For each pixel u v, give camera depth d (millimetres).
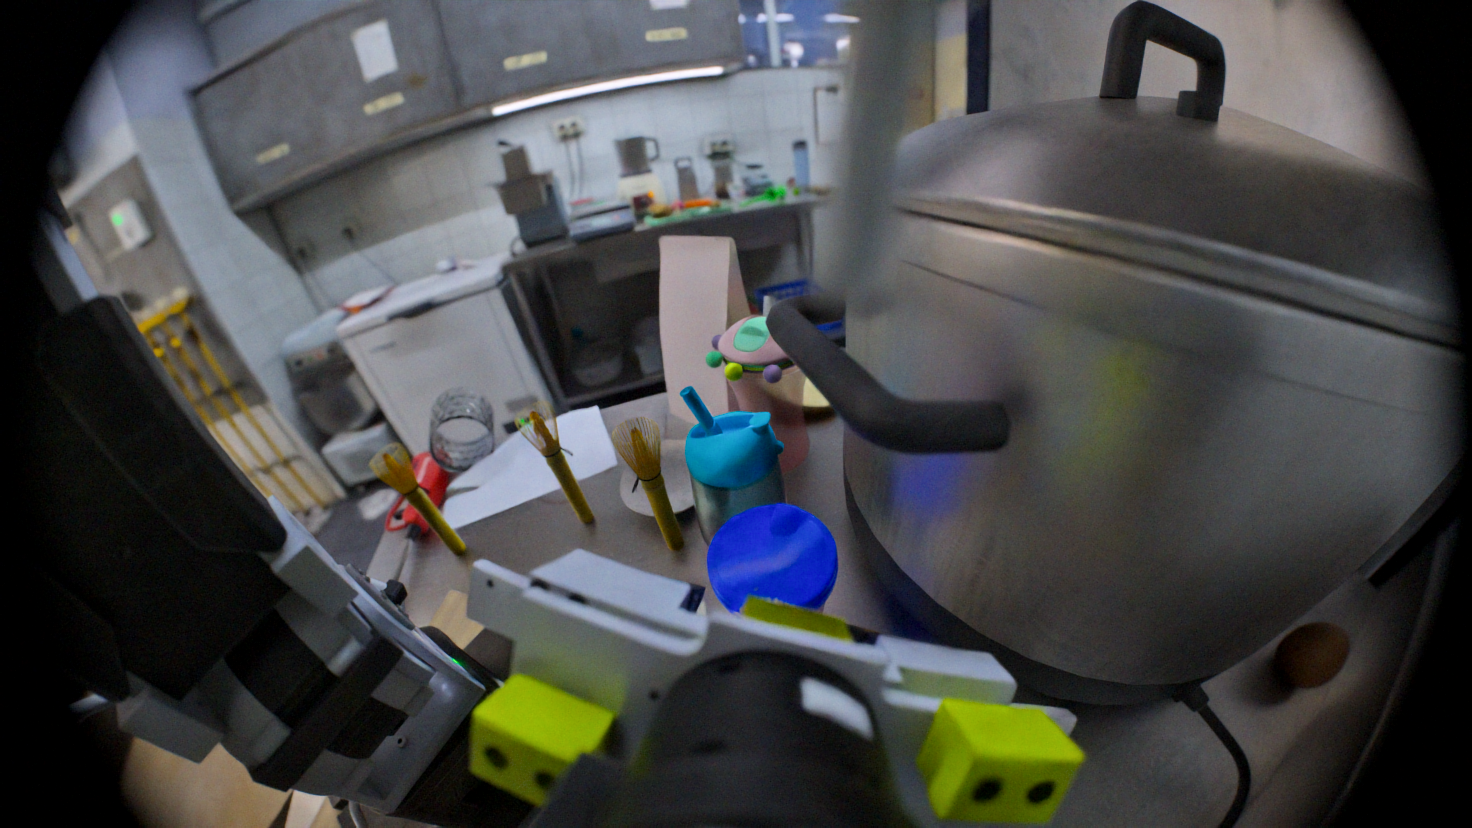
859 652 88
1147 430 94
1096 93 361
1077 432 112
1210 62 125
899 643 119
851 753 58
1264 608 94
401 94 1257
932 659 111
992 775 62
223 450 86
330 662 96
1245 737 135
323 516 1648
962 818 62
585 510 371
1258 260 58
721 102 1883
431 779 136
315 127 1194
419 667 126
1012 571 155
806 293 2482
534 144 1754
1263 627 100
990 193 108
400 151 1557
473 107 1386
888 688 95
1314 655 127
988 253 112
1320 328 52
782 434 379
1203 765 135
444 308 1497
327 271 1705
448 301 1497
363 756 103
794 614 103
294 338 1447
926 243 133
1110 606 128
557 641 94
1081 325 99
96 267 757
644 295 2348
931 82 3485
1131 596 120
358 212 1625
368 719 105
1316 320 52
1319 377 55
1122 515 110
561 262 2111
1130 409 96
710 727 62
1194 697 138
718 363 350
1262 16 163
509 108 1461
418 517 377
